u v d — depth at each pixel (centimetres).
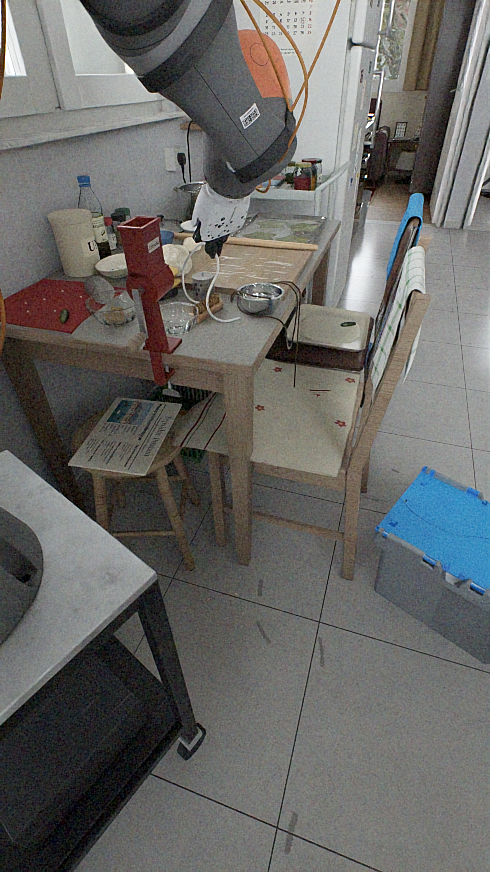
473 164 381.9
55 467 132.4
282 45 181.5
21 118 109.7
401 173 626.4
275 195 176.8
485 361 227.0
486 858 84.2
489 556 104.3
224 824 88.5
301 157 204.7
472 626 106.4
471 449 174.7
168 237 136.6
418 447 176.0
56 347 102.0
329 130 194.9
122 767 78.1
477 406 196.9
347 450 108.4
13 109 104.8
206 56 47.6
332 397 123.6
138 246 71.7
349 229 255.2
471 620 105.4
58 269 127.6
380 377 94.6
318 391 127.0
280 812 89.8
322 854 84.9
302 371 136.4
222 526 132.7
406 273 89.6
